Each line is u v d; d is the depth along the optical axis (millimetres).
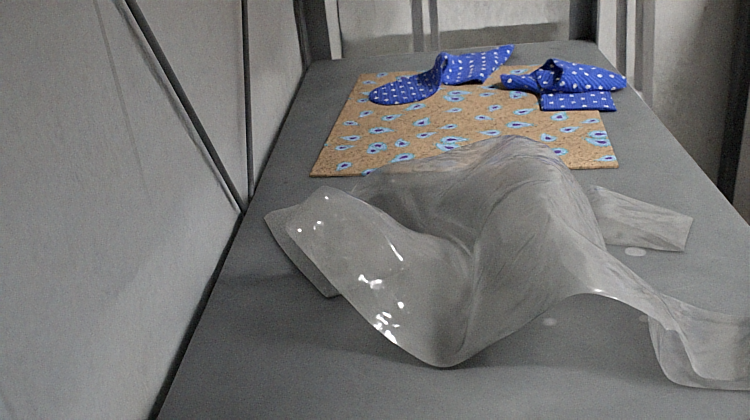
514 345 437
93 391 364
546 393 399
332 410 403
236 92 665
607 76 801
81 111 370
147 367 430
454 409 394
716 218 546
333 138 758
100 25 398
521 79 825
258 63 759
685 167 627
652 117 733
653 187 600
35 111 327
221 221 593
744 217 1660
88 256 367
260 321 484
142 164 443
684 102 1541
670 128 1569
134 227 425
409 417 392
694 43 1483
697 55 1494
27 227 314
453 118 776
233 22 670
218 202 588
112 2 415
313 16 1014
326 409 404
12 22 313
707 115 1552
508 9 1470
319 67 1009
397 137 744
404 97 841
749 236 520
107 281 387
